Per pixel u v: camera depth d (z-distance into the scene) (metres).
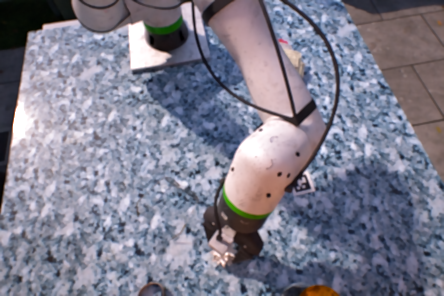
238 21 0.517
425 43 2.211
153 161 0.871
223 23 0.527
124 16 0.861
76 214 0.807
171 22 0.963
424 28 2.279
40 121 0.947
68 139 0.914
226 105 0.951
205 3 0.525
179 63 1.026
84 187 0.841
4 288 0.729
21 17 2.492
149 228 0.783
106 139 0.909
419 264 0.722
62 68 1.045
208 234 0.687
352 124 0.904
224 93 0.973
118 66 1.041
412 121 1.915
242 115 0.932
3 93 2.132
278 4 1.156
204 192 0.823
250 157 0.456
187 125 0.922
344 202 0.797
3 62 2.269
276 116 0.526
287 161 0.461
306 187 0.819
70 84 1.012
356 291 0.700
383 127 0.896
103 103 0.971
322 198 0.804
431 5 2.390
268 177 0.454
